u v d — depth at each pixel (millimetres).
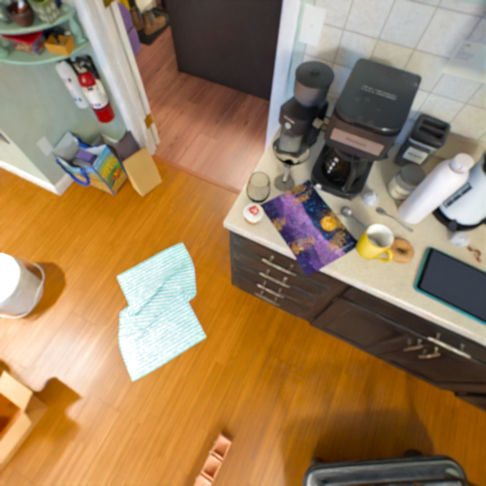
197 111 2524
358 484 1208
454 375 1296
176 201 2161
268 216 1063
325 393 1655
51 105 1848
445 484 1203
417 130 1010
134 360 1720
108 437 1570
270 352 1743
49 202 2157
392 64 999
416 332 1122
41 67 1703
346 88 846
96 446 1554
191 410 1621
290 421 1600
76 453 1543
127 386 1668
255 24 2082
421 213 988
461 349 1010
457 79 952
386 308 1057
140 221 2094
